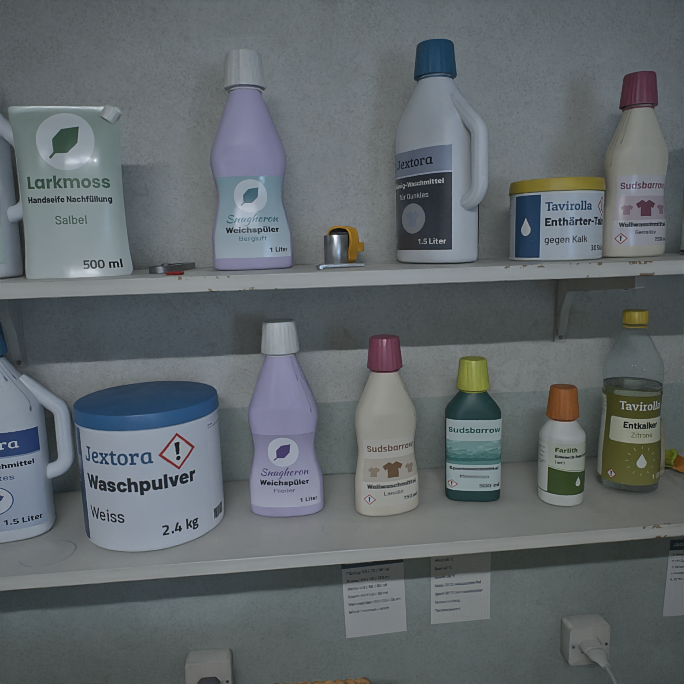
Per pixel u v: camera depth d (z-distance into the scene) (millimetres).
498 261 829
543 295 982
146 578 725
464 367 849
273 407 812
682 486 902
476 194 752
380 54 899
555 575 1063
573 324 995
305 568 1013
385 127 916
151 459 739
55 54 855
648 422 861
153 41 865
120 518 748
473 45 911
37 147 705
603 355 1009
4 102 857
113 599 987
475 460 859
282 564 740
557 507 846
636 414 861
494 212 953
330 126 908
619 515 816
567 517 815
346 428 983
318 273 690
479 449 856
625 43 934
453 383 990
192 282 678
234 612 1012
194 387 859
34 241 719
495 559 1046
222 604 1008
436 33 903
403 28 897
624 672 1109
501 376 996
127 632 998
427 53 783
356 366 969
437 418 996
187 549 759
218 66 879
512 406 1006
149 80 872
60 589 975
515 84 926
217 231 778
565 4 915
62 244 719
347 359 965
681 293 1006
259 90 767
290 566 742
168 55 870
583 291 988
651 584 1086
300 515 840
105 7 852
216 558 736
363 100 907
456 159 765
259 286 686
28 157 706
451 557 1036
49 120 712
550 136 944
